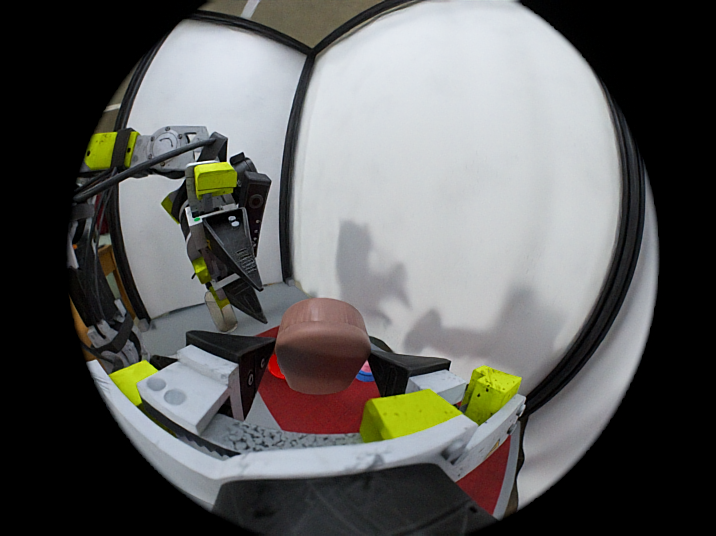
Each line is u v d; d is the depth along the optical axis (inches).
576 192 2.58
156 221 6.76
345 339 2.48
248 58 5.84
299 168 17.70
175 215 3.48
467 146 6.36
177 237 9.33
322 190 15.24
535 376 4.39
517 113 3.40
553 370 3.29
